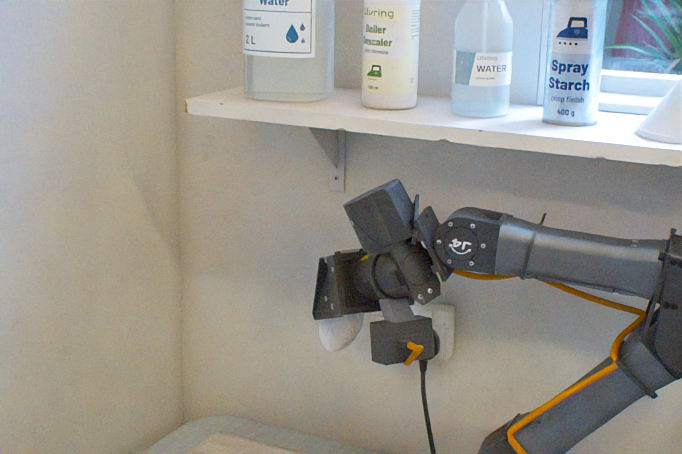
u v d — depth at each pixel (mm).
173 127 1672
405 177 1531
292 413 1710
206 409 1785
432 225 1251
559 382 1499
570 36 1257
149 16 1583
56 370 1506
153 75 1610
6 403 1426
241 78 1612
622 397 1193
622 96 1430
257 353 1714
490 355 1536
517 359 1519
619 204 1406
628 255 1154
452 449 1598
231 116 1397
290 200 1623
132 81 1568
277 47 1392
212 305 1731
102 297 1574
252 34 1402
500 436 1286
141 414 1700
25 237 1415
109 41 1511
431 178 1514
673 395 1432
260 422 1669
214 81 1633
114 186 1564
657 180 1377
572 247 1170
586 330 1465
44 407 1494
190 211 1708
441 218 1521
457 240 1212
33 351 1459
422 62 1480
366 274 1280
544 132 1243
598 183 1412
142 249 1644
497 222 1200
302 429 1709
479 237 1203
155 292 1689
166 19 1620
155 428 1739
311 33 1387
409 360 1257
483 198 1486
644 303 1421
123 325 1628
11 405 1435
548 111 1294
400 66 1350
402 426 1627
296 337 1674
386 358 1256
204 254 1715
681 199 1370
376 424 1646
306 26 1382
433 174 1511
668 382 1172
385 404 1631
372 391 1636
